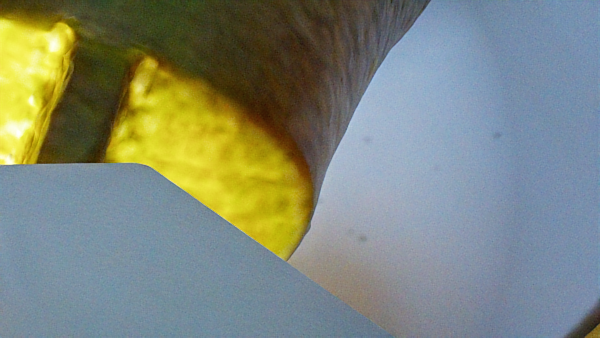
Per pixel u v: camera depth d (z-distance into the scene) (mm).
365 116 252
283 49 157
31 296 68
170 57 144
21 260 71
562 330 267
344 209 261
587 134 249
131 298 71
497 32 243
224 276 77
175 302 72
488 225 259
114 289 71
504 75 246
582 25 241
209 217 84
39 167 84
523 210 257
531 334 268
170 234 80
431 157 254
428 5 242
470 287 265
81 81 134
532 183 255
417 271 265
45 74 144
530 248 260
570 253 260
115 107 133
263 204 151
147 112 145
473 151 253
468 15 242
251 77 149
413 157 255
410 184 257
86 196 81
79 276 72
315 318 75
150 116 145
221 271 77
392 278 267
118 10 146
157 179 87
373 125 253
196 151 147
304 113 154
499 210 258
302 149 150
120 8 146
